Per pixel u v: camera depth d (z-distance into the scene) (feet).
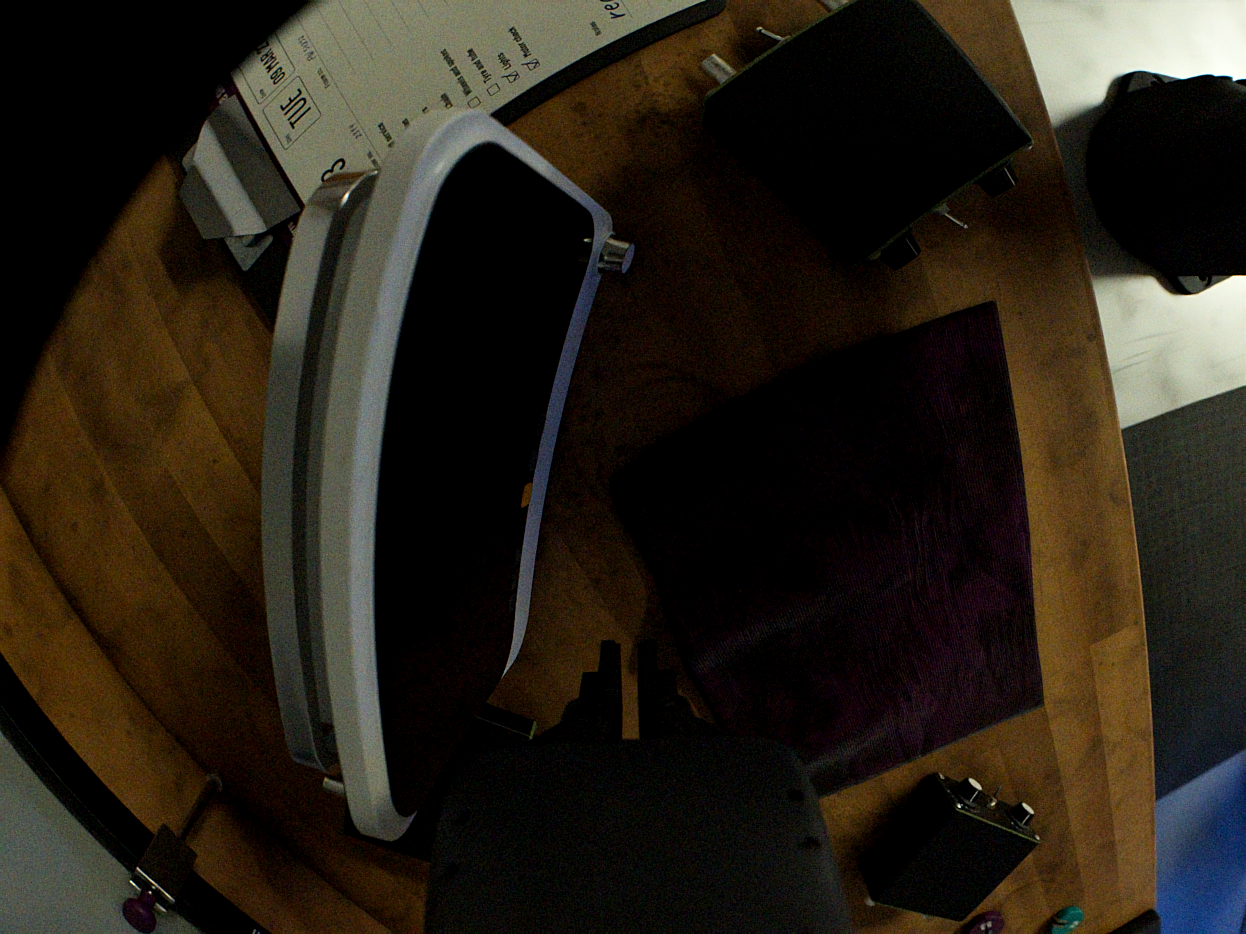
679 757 0.495
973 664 1.253
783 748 0.551
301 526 0.307
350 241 0.230
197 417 0.371
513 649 0.810
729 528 0.905
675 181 0.541
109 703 0.425
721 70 0.409
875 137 0.504
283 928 0.762
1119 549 1.210
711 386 0.760
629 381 0.707
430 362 0.300
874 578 1.034
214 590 0.532
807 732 1.174
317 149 0.242
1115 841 1.898
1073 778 1.620
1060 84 0.772
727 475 0.851
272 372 0.219
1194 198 0.805
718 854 0.410
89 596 0.351
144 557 0.411
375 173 0.182
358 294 0.205
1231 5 0.616
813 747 1.183
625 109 0.438
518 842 0.367
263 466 0.256
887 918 1.709
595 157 0.472
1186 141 0.715
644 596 0.925
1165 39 0.699
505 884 0.336
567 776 0.436
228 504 0.481
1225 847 8.892
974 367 0.870
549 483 0.749
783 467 0.876
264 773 0.745
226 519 0.491
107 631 0.407
